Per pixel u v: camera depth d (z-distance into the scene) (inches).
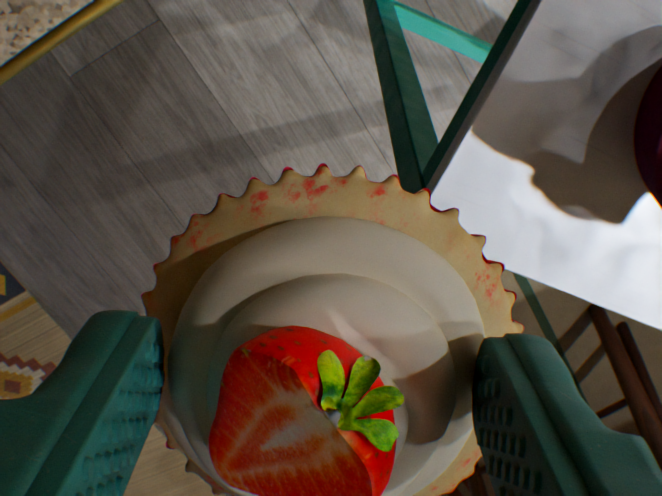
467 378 5.10
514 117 21.83
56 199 55.74
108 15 48.36
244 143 53.53
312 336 4.20
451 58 50.23
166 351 5.40
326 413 3.90
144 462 70.77
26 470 2.99
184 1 48.00
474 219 23.66
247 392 4.24
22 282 59.77
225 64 50.40
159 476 71.84
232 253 4.93
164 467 71.12
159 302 5.37
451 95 51.66
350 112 52.34
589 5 19.97
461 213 23.54
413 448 4.86
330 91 51.51
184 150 53.76
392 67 32.87
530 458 3.63
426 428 4.82
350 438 3.90
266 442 4.35
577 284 25.02
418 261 4.89
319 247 4.81
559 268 24.66
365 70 50.71
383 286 4.76
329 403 3.93
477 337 5.08
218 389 4.68
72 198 55.71
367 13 42.53
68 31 18.23
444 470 5.39
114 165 54.31
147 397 4.49
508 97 21.49
